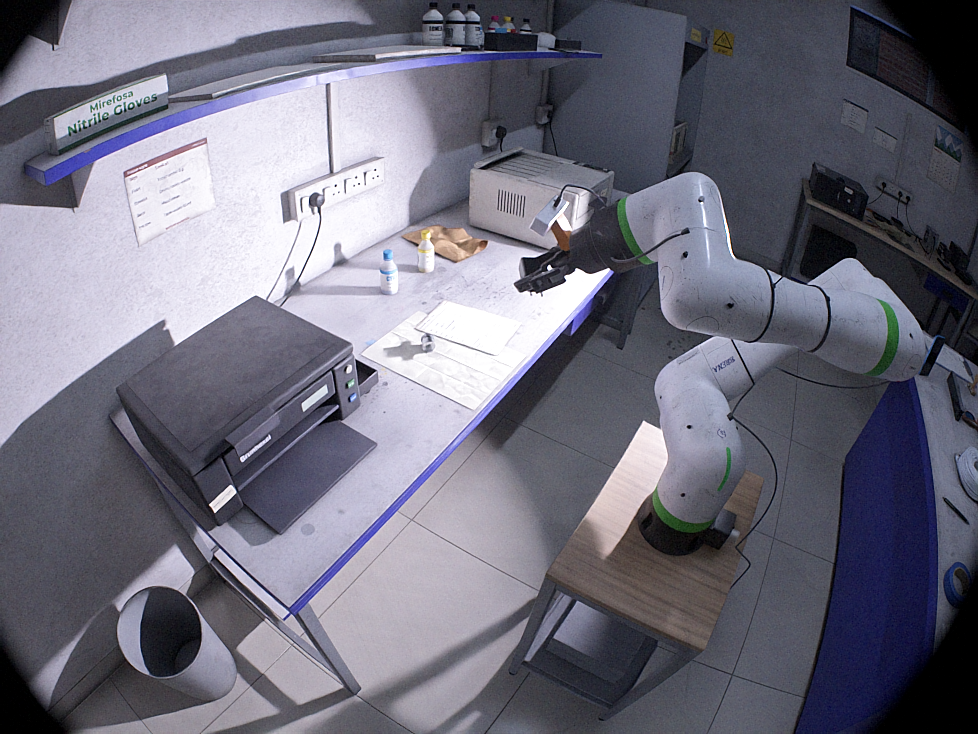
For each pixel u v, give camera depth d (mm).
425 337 1123
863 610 982
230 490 730
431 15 1160
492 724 1108
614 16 1698
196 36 734
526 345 1162
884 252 2623
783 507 1677
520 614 1393
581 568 832
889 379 597
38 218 613
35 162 500
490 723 1109
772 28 2313
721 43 2614
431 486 1772
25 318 654
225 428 708
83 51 533
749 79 2653
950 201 2027
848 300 557
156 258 907
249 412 738
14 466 686
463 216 1723
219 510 720
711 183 606
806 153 2687
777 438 1977
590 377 2268
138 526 1064
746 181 3092
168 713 973
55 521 810
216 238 1032
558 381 2239
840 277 723
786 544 1538
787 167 2836
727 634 1286
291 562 709
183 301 1014
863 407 2142
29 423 713
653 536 857
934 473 821
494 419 2044
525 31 1537
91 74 578
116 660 1029
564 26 1845
